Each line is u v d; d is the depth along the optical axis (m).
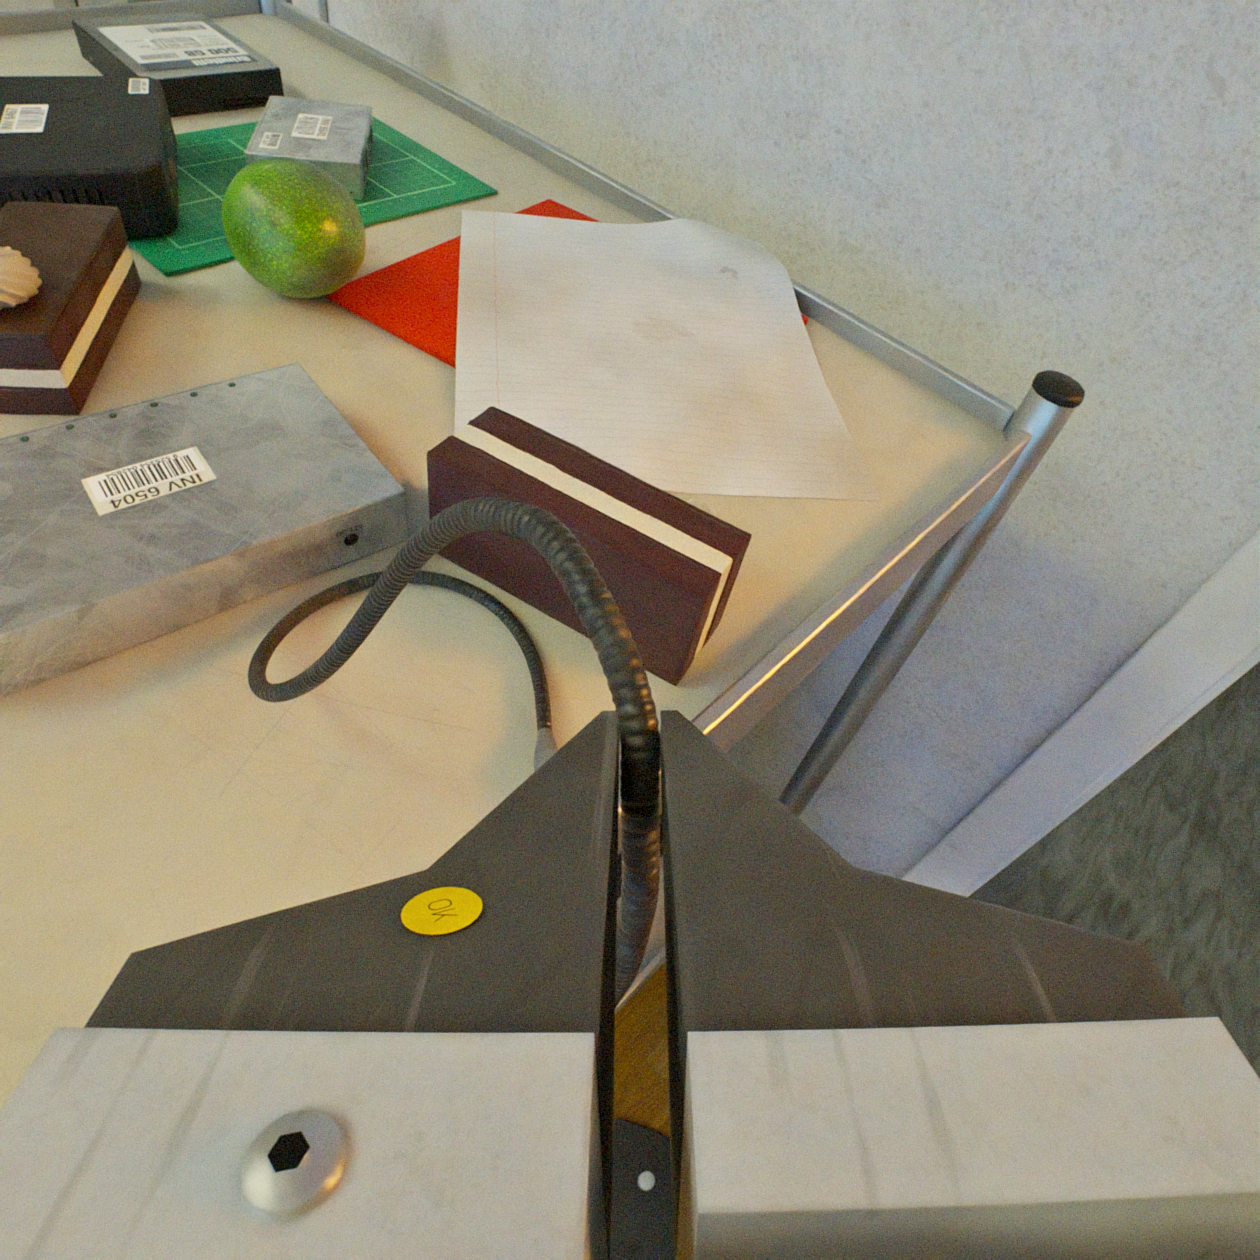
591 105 0.756
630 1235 0.821
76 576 0.260
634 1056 0.945
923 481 0.425
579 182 0.596
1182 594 0.610
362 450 0.323
